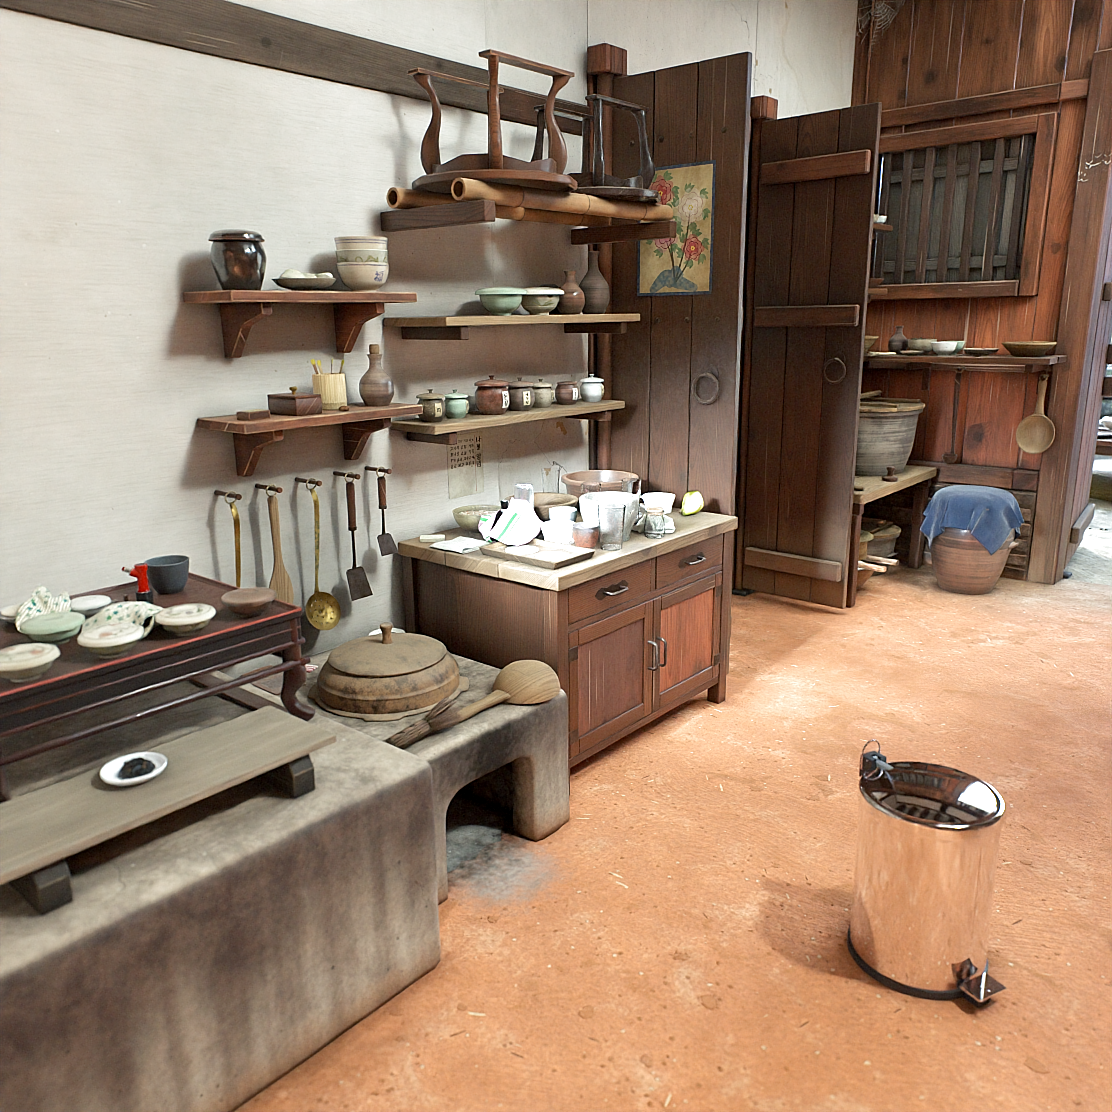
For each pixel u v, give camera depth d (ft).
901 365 14.980
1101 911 6.545
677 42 11.019
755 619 12.743
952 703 9.965
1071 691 10.241
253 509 7.624
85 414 6.514
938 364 14.611
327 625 8.051
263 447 7.258
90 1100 4.359
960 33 13.657
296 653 6.115
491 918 6.530
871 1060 5.274
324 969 5.328
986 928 5.740
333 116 7.636
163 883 4.539
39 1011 4.105
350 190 7.863
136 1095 4.539
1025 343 12.949
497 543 8.346
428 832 5.799
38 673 4.989
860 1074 5.180
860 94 14.561
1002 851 7.262
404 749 6.461
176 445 7.045
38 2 5.901
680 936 6.317
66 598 5.980
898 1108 4.963
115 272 6.523
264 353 7.484
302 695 7.407
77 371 6.432
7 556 6.277
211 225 6.993
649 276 10.058
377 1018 5.629
